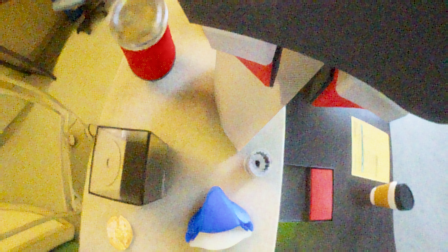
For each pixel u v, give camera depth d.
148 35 0.153
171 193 0.226
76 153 1.104
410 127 1.590
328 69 0.051
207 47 0.303
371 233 0.300
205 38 0.309
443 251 1.138
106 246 0.188
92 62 1.360
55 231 0.738
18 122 1.060
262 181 0.243
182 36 0.305
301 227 0.300
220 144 0.253
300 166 0.331
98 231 0.193
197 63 0.290
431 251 1.124
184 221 0.217
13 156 0.991
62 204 0.948
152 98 0.263
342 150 0.357
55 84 1.247
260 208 0.232
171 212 0.218
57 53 1.361
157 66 0.218
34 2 1.227
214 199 0.190
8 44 1.134
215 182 0.236
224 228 0.183
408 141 1.511
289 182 0.322
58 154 1.064
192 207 0.223
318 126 0.368
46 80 1.246
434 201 1.292
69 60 1.346
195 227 0.197
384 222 0.309
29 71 1.128
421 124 1.645
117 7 0.141
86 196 0.205
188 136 0.252
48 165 1.013
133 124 0.248
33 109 1.135
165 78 0.276
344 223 0.307
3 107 0.975
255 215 0.228
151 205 0.218
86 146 1.136
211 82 0.282
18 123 1.061
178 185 0.230
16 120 1.048
